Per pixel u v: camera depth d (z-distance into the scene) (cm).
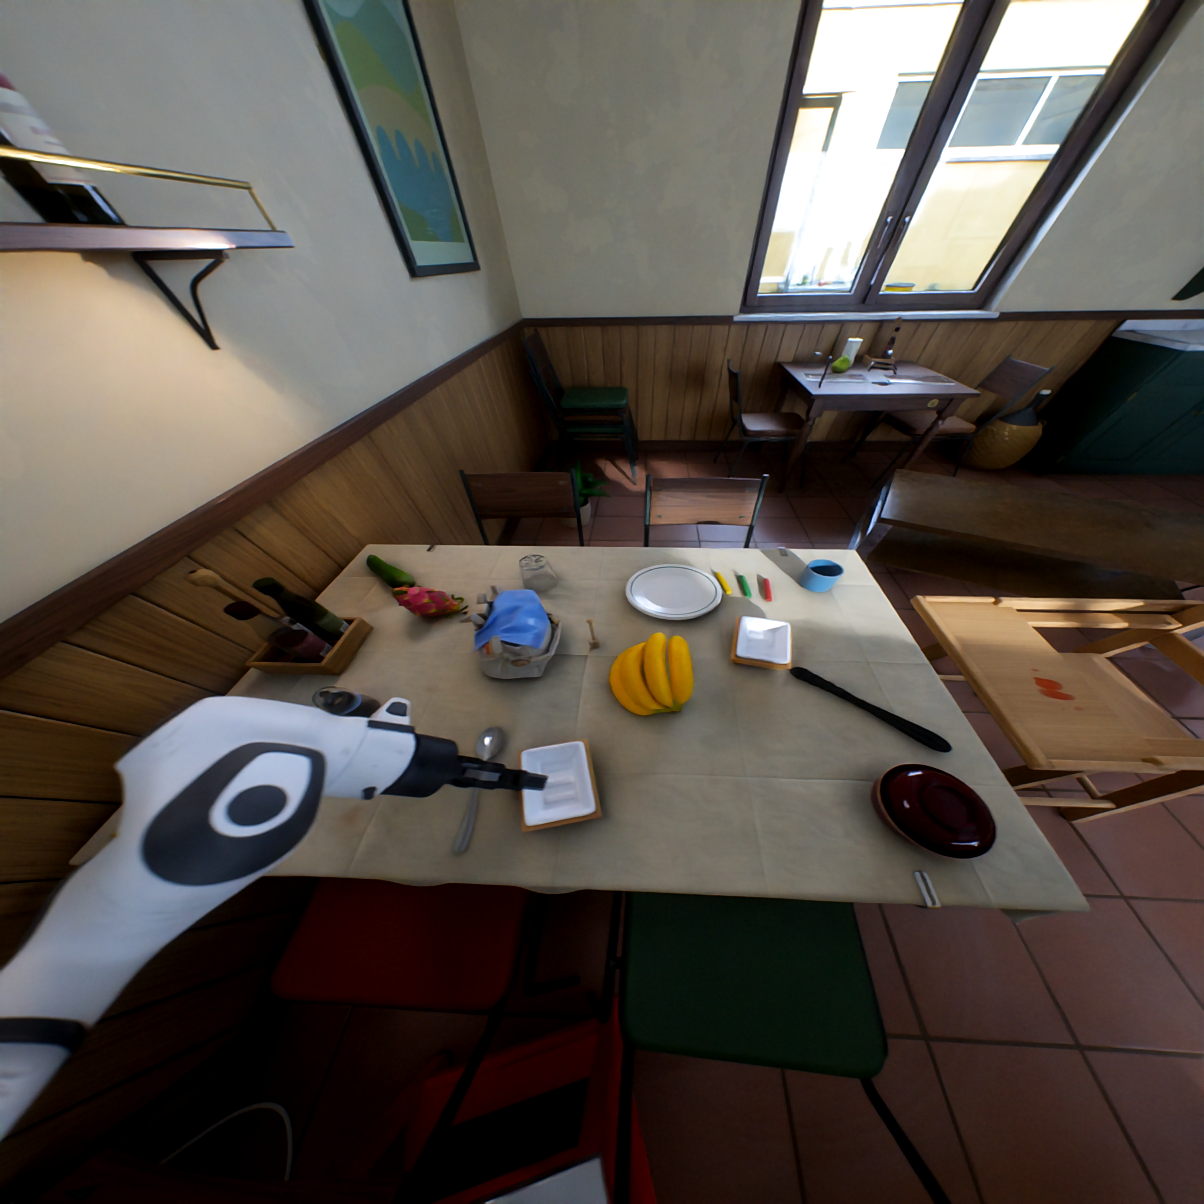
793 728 60.2
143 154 57.1
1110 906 94.9
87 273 51.7
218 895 25.5
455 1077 69.5
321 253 88.3
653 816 51.3
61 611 49.0
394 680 68.0
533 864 47.5
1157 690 139.4
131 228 44.0
